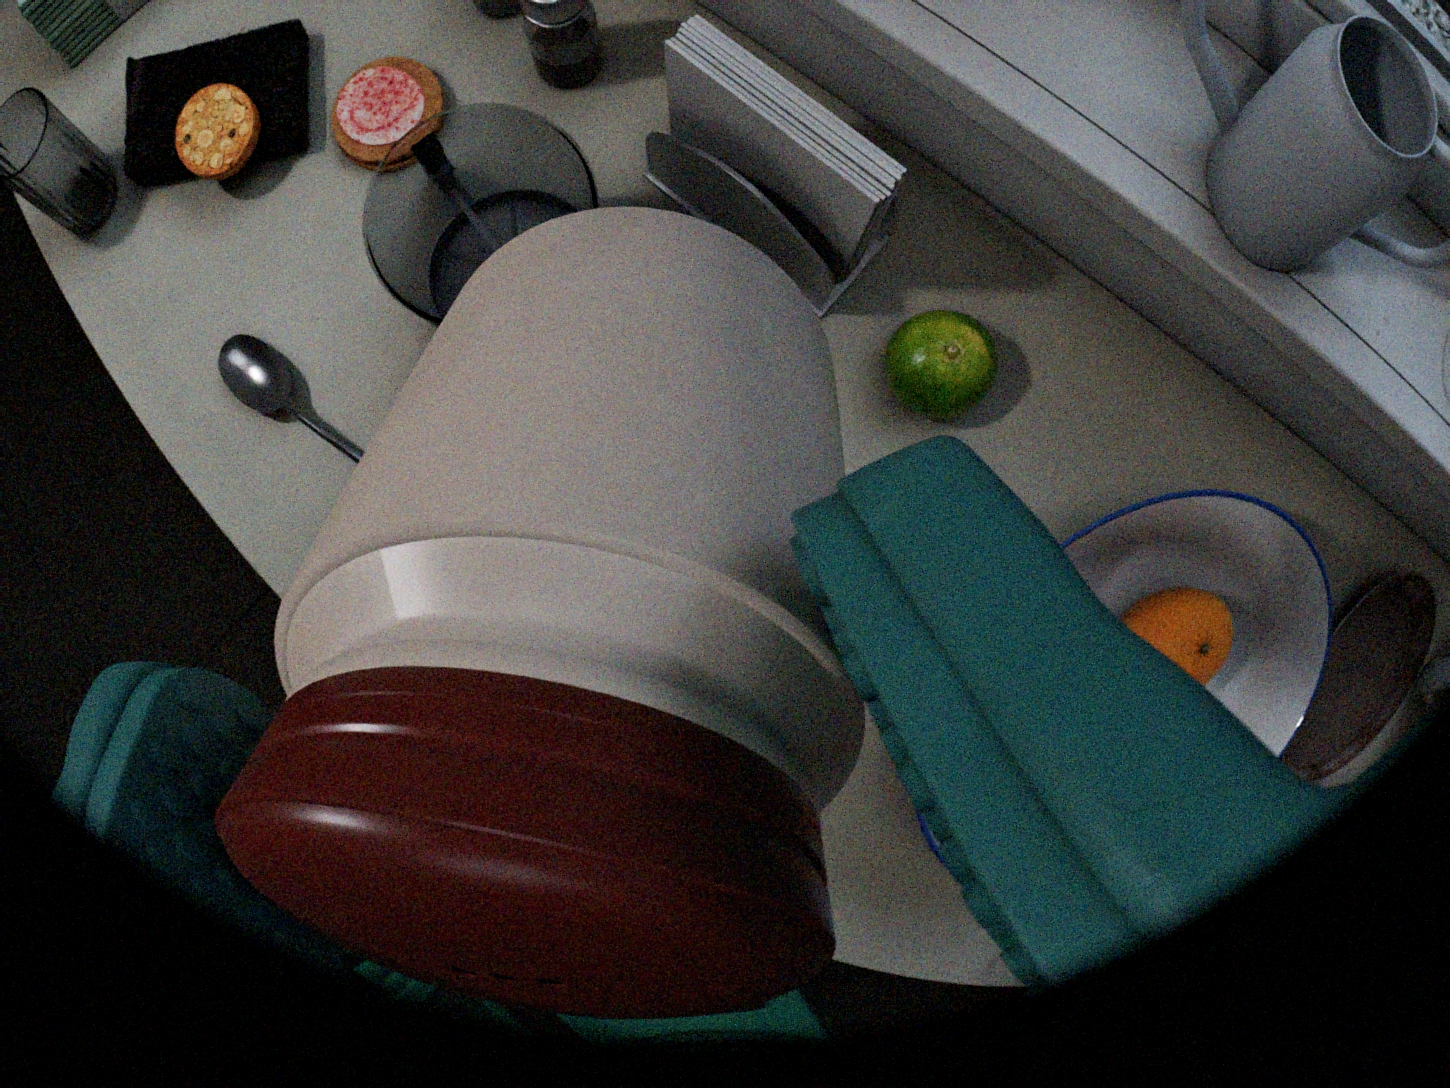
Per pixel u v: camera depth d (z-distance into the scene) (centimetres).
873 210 37.1
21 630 95.6
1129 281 44.7
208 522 116.4
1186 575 36.1
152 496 117.3
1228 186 34.1
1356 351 31.7
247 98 47.9
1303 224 30.0
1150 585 36.6
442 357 8.4
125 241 47.6
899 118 49.9
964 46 39.7
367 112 50.6
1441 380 30.2
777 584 5.2
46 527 110.1
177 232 48.0
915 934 26.4
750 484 6.3
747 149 42.1
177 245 47.6
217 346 44.7
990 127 39.8
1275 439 41.4
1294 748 28.8
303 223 48.6
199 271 46.9
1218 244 34.8
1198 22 33.3
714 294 9.9
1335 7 33.3
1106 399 43.5
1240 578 34.4
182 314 45.5
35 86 53.3
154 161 47.3
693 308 9.2
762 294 10.9
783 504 6.3
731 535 5.4
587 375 7.2
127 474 118.6
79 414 122.9
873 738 34.8
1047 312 46.2
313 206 49.1
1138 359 44.6
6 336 128.6
